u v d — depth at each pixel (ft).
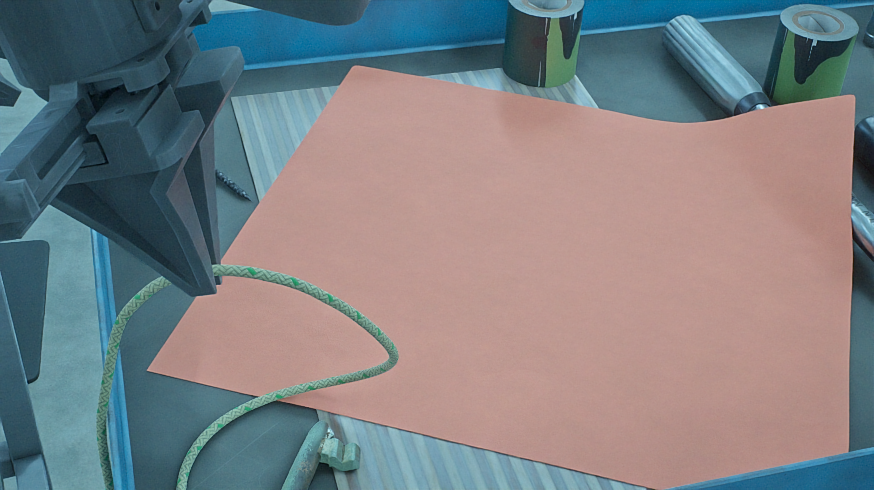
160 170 1.248
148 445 1.733
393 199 2.208
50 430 5.296
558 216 2.188
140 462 1.707
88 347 5.711
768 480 1.571
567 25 2.460
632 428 1.787
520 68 2.528
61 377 5.550
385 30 2.602
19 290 5.967
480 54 2.649
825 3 2.882
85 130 1.214
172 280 1.430
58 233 6.373
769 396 1.849
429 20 2.617
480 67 2.605
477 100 2.487
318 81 2.533
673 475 1.719
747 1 2.816
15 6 1.174
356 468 1.698
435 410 1.800
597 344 1.926
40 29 1.183
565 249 2.113
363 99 2.473
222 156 2.305
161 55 1.211
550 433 1.773
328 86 2.519
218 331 1.922
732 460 1.745
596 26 2.744
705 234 2.165
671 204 2.231
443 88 2.519
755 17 2.836
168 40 1.234
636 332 1.952
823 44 2.421
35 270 6.090
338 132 2.374
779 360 1.914
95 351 5.692
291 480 1.648
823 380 1.885
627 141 2.390
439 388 1.836
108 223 1.358
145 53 1.219
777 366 1.903
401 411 1.796
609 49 2.689
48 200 1.141
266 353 1.884
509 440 1.759
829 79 2.475
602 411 1.812
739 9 2.824
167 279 1.429
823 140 2.242
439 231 2.139
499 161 2.318
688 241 2.145
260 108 2.435
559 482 1.703
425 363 1.877
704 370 1.889
